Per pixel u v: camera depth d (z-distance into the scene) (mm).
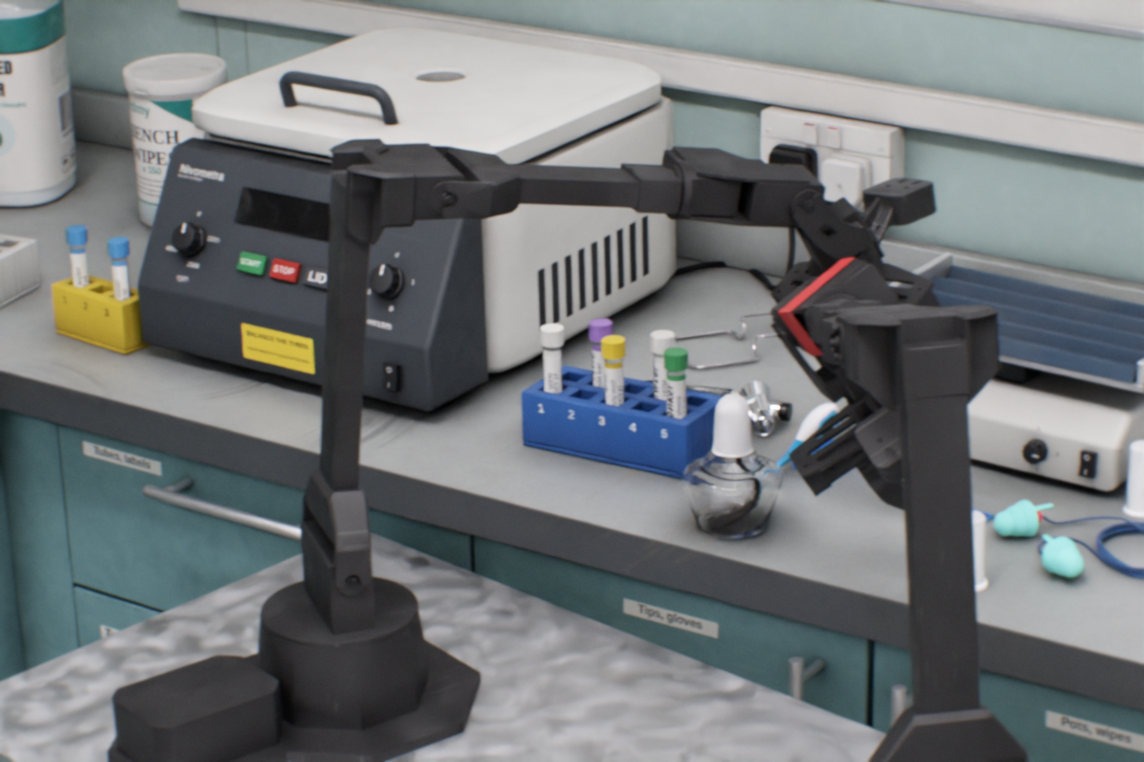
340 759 2308
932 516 1937
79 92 3596
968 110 2906
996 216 2947
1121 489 2579
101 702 2414
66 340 2990
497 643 2494
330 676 2327
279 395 2837
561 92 2895
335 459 2310
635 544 2525
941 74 2932
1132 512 2525
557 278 2867
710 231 3128
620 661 2457
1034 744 2405
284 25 3375
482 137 2762
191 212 2893
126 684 2442
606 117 2890
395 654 2342
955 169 2957
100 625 3012
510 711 2383
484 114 2829
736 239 3112
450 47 3059
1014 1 2861
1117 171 2855
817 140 2998
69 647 3054
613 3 3129
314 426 2764
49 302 3093
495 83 2926
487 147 2753
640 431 2634
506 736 2344
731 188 2347
